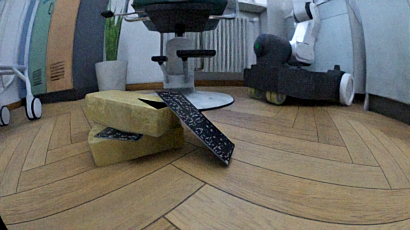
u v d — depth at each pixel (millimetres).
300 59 664
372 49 402
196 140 290
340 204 95
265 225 100
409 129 174
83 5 656
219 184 164
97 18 919
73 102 734
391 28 220
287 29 1355
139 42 1229
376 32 337
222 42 1454
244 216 114
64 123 330
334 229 68
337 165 166
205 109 529
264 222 103
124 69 1014
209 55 355
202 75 1598
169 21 610
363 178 115
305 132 312
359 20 588
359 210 72
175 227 100
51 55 634
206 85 1612
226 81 1637
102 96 197
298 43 640
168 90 692
